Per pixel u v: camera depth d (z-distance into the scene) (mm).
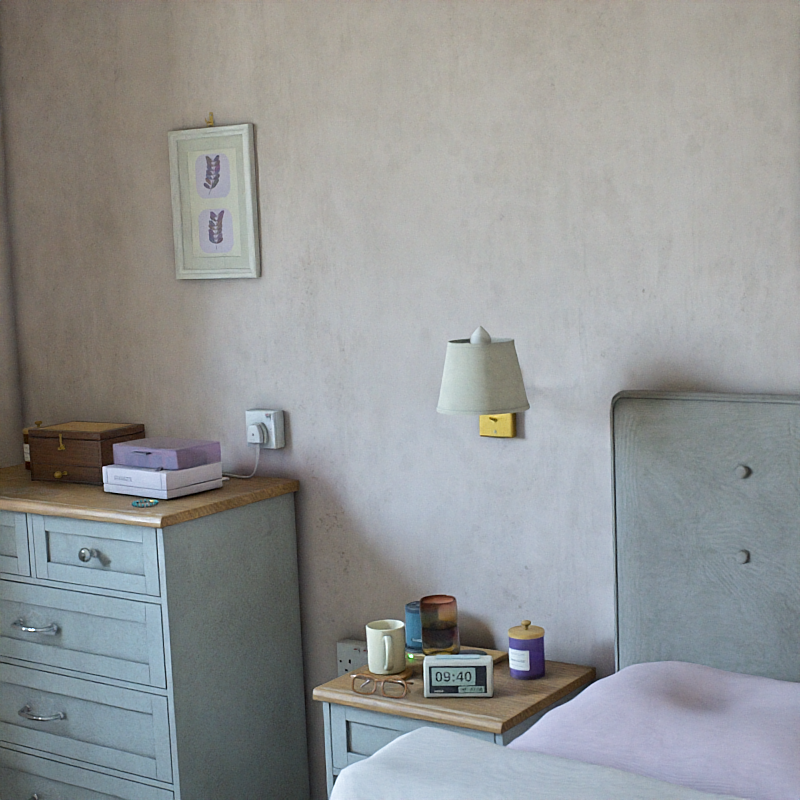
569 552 3034
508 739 2745
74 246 3743
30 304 3863
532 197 2981
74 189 3718
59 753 3322
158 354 3622
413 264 3164
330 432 3349
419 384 3194
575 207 2929
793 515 2656
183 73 3466
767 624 2710
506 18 2963
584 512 3003
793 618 2676
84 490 3369
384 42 3136
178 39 3462
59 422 3855
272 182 3355
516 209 3005
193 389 3571
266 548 3327
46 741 3343
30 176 3804
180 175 3500
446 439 3172
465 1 3012
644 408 2810
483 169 3037
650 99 2810
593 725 2472
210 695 3186
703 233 2783
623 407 2837
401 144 3144
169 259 3563
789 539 2667
